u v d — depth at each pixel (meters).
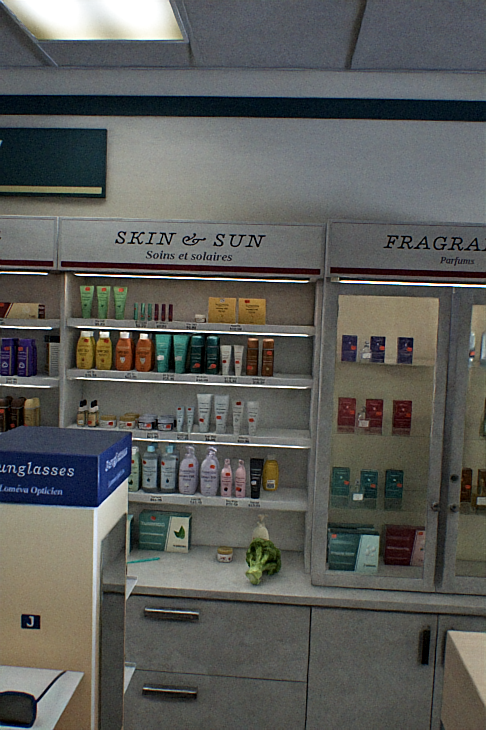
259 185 2.673
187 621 2.371
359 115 2.613
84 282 2.730
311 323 2.679
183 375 2.513
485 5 2.033
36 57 2.596
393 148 2.624
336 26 2.228
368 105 2.607
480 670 0.775
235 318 2.521
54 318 2.755
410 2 2.036
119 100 2.677
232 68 2.626
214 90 2.658
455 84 2.589
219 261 2.408
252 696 2.375
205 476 2.560
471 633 0.868
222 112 2.651
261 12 2.145
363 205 2.649
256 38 2.350
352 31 2.262
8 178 2.715
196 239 2.408
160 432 2.535
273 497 2.583
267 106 2.636
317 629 2.338
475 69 2.558
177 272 2.423
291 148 2.653
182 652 2.381
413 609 2.283
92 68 2.675
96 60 2.611
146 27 2.278
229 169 2.677
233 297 2.694
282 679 2.362
